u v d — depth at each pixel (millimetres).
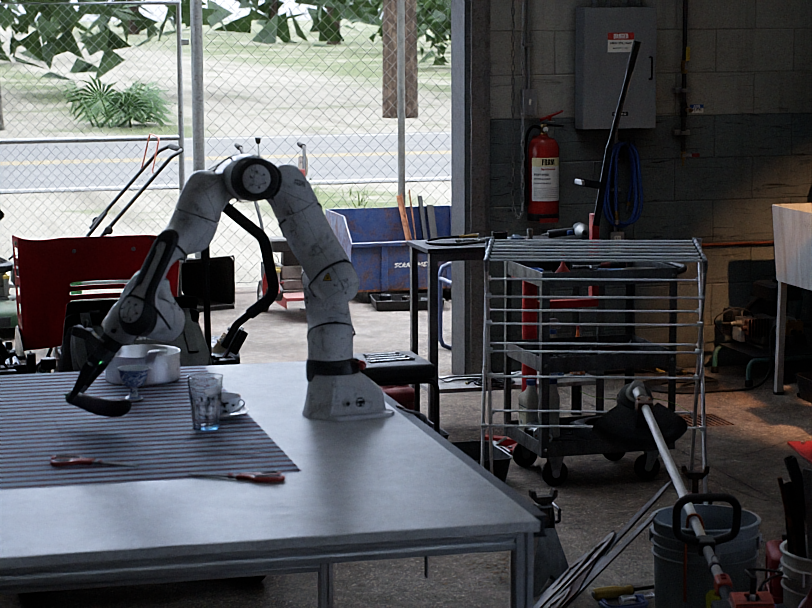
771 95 10151
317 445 4818
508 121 9807
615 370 10060
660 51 9965
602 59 9768
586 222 9982
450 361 10432
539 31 9787
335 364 5102
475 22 9593
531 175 9743
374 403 5147
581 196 9957
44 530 4064
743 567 5723
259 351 10747
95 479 4486
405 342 11005
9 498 4323
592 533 7103
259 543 3989
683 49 9941
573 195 9945
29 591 5777
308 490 4382
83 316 6305
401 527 4075
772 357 9739
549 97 9845
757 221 10223
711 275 10196
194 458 4685
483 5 9592
